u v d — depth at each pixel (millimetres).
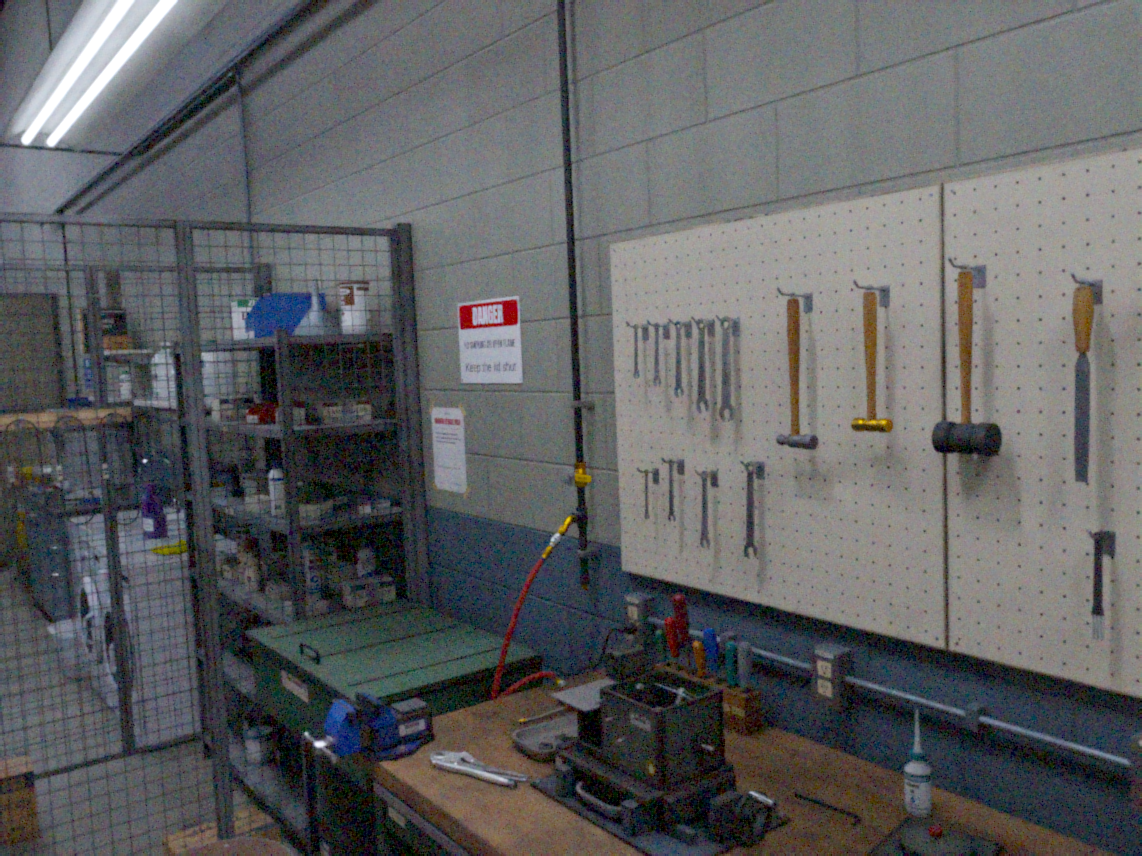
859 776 1877
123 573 4418
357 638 2860
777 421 2043
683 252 2229
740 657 2098
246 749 3969
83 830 3702
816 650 1978
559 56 2494
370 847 2639
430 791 1891
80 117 3655
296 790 3696
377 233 3272
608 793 1823
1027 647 1638
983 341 1657
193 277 2924
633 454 2432
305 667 2610
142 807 3875
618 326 2439
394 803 2005
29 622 6823
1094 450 1523
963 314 1621
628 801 1680
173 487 5918
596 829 1714
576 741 1907
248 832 3214
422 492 3396
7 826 3603
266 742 3958
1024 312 1596
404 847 2644
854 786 1836
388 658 2657
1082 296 1472
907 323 1773
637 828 1666
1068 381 1547
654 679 1864
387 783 2006
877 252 1812
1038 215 1564
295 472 3199
